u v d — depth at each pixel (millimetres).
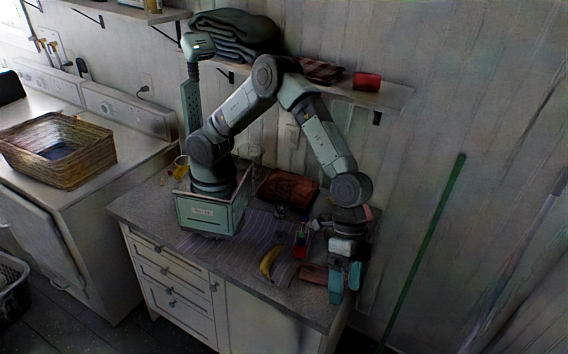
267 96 752
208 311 1417
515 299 1315
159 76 1682
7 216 1616
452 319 1531
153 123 1698
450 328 1566
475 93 1022
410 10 997
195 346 1772
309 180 1463
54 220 1394
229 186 1086
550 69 904
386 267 1571
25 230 1580
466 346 1315
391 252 1509
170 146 1721
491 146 1075
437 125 1126
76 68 1998
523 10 871
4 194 1448
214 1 1310
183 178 1108
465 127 1085
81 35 1826
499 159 1083
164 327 1844
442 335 1615
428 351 1706
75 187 1371
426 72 1060
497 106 1010
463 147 1120
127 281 1769
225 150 1022
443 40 993
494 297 1204
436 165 1199
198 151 992
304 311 1002
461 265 1360
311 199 1432
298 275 1108
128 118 1786
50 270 1819
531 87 945
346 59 1167
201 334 1616
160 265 1442
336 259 656
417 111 1136
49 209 1354
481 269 1323
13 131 1444
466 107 1054
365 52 1123
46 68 2009
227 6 1293
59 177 1306
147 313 1904
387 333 1488
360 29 1094
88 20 1735
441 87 1061
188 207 1081
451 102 1068
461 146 1122
